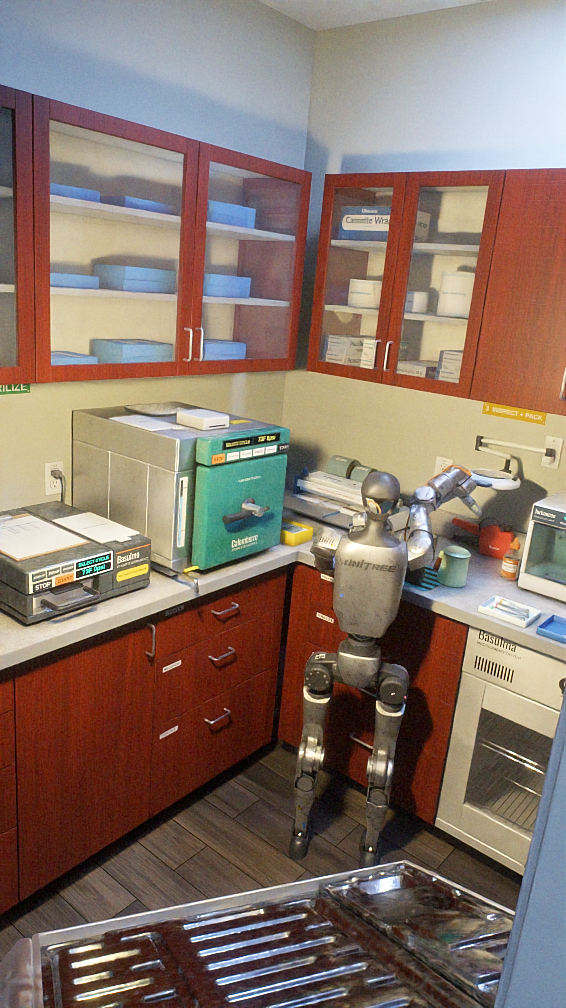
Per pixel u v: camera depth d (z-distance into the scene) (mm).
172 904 2201
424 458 2915
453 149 2628
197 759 2517
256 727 2755
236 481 2280
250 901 1593
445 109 2621
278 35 2755
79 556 1959
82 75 2195
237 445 2240
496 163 2539
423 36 2627
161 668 2257
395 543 2086
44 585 1874
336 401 3139
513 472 2690
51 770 2011
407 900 1493
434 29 2598
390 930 1337
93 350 2345
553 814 274
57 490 2489
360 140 2856
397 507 2803
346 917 1410
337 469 3023
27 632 1860
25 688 1872
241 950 1296
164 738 2352
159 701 2288
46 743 1973
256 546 2442
